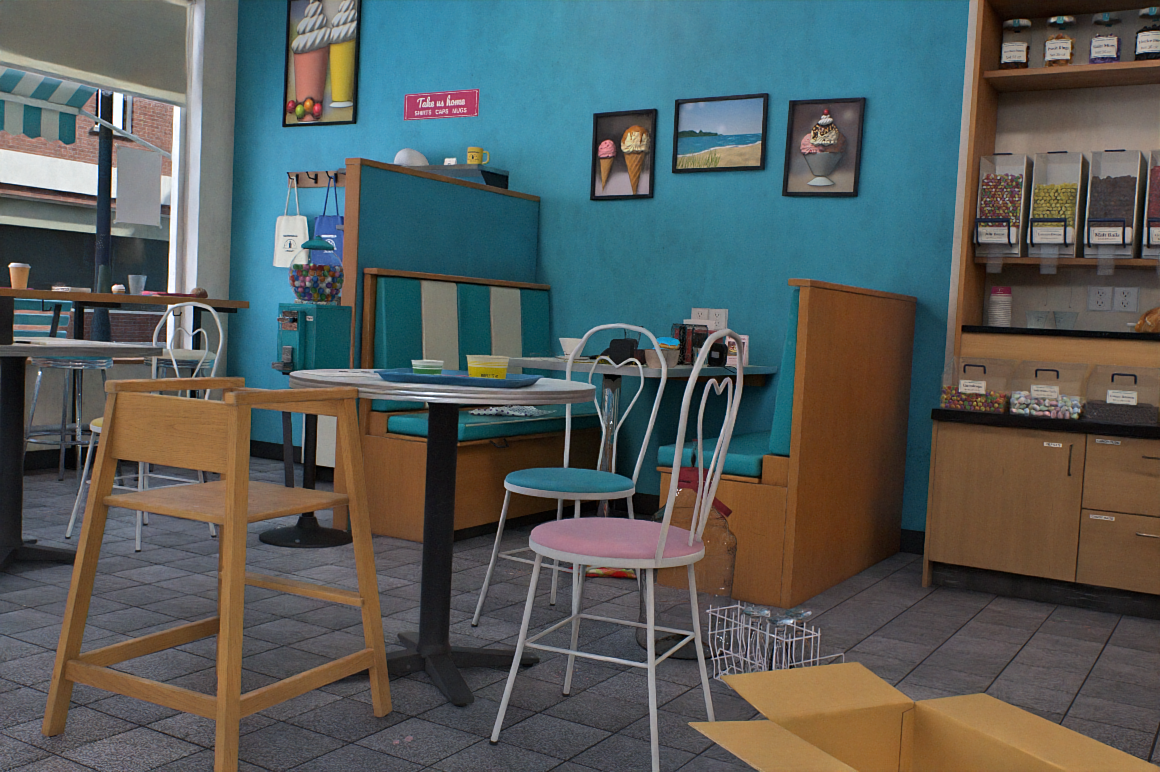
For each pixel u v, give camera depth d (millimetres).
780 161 5115
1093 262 4242
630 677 2958
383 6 6281
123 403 2348
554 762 2364
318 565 4065
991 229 4342
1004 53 4379
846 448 4145
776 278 5138
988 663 3253
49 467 6011
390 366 4695
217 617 2744
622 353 4275
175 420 2282
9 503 3842
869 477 4415
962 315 4365
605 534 2447
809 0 5028
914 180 4810
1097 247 4212
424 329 4891
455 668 2807
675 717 2674
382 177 4760
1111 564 3876
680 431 2258
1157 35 4106
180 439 2277
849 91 4945
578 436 5297
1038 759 2045
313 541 4377
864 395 4283
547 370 5713
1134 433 3808
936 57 4751
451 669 2799
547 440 5070
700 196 5321
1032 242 4249
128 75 6347
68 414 6090
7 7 5724
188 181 6705
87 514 2358
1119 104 4399
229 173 6899
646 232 5472
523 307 5539
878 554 4598
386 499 4646
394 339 4720
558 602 3706
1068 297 4510
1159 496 3796
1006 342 4289
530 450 4958
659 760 2404
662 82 5409
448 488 2864
